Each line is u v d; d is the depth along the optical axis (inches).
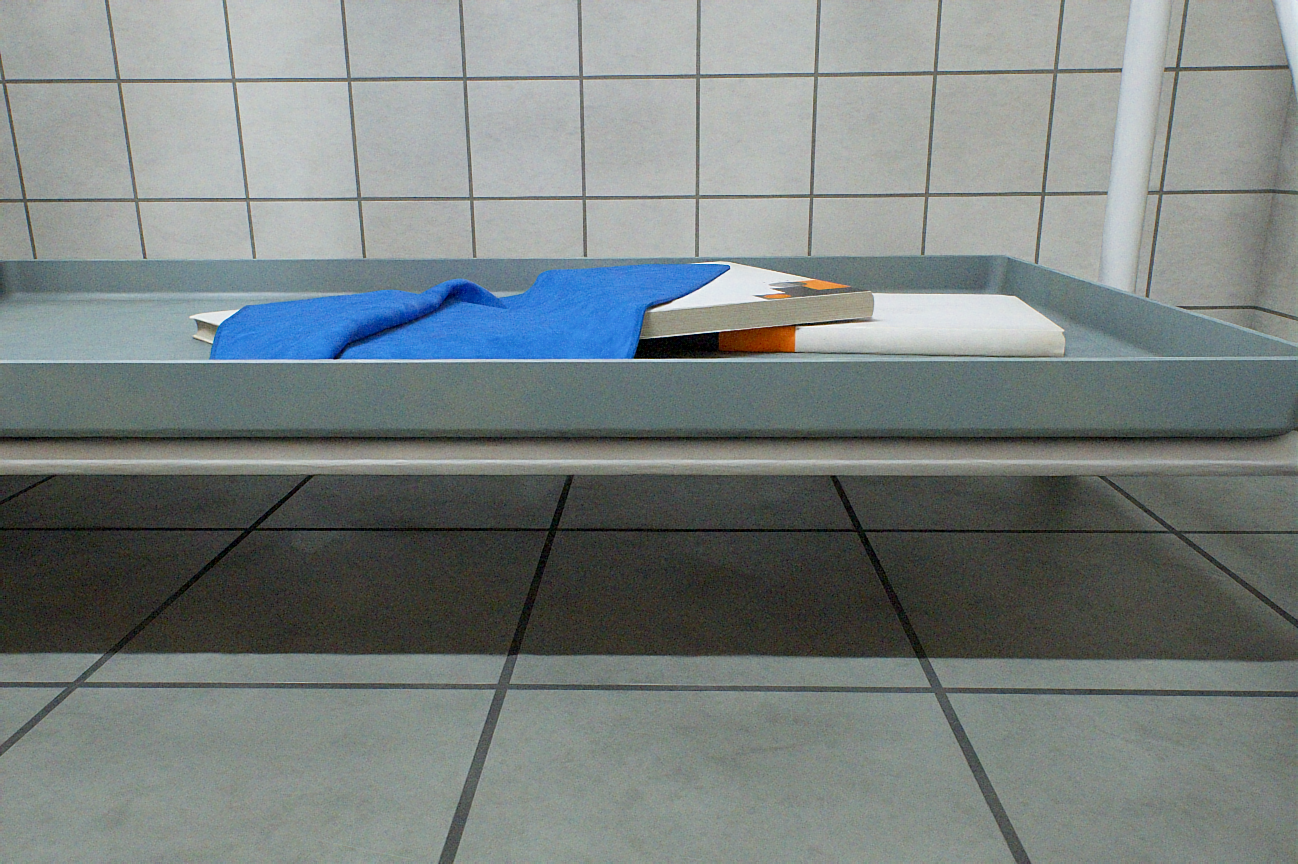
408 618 21.00
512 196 34.92
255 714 17.47
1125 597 21.72
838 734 16.70
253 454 16.83
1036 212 34.56
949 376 15.72
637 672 18.74
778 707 17.52
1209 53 33.04
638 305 21.02
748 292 23.19
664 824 14.51
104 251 35.87
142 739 16.76
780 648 19.59
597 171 34.61
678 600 21.73
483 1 33.24
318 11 33.48
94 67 34.18
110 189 35.27
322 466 16.87
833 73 33.53
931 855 13.84
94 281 31.83
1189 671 18.64
